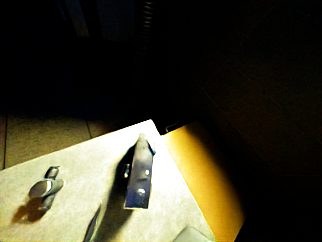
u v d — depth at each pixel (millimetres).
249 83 441
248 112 477
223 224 426
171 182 227
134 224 176
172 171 240
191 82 702
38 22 1656
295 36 314
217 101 587
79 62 1298
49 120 983
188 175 487
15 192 156
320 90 306
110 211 175
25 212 149
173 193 217
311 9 280
